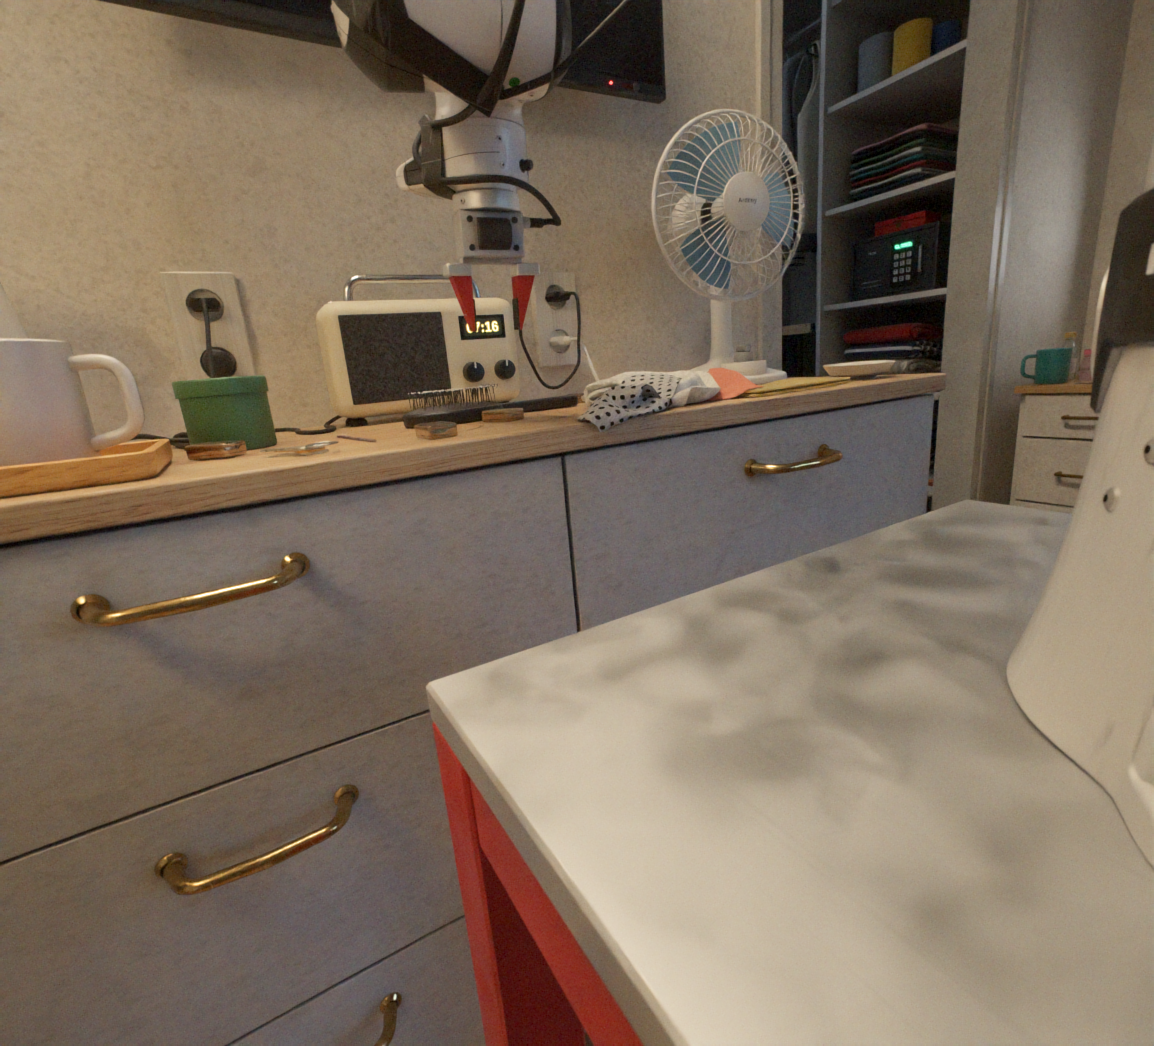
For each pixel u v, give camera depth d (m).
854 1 1.947
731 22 1.095
